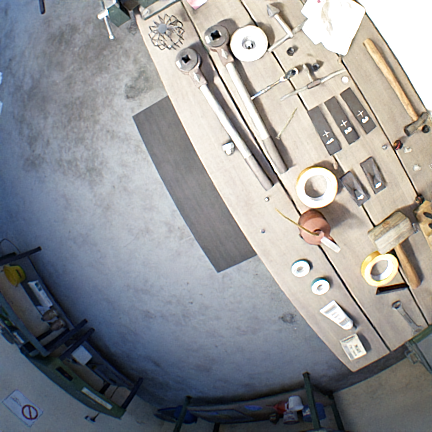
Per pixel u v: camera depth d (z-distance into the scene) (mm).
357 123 736
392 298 603
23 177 1478
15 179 1468
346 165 709
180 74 769
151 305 1301
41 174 1493
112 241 1408
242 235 1439
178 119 1600
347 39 768
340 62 769
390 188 691
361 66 775
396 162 708
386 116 740
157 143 1564
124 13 723
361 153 716
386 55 783
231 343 1238
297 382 1111
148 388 1003
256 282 1368
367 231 663
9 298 813
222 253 1410
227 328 1274
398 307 583
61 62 1690
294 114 743
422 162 707
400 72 771
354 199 675
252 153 698
